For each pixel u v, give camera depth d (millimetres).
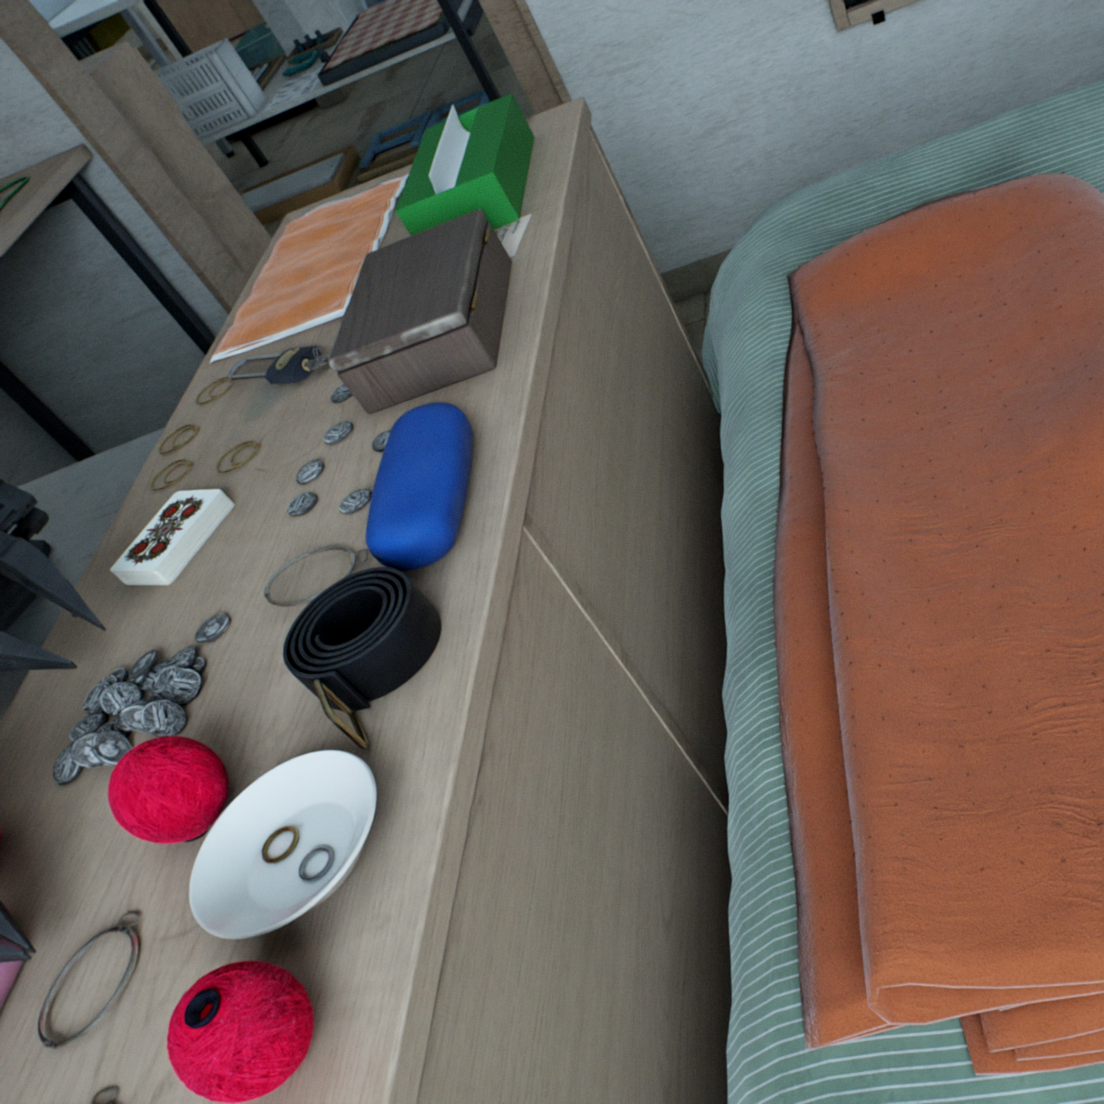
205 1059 440
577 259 1041
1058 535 734
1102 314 837
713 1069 842
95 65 2285
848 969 601
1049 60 2058
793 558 823
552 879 662
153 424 2601
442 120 3696
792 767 708
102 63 2280
